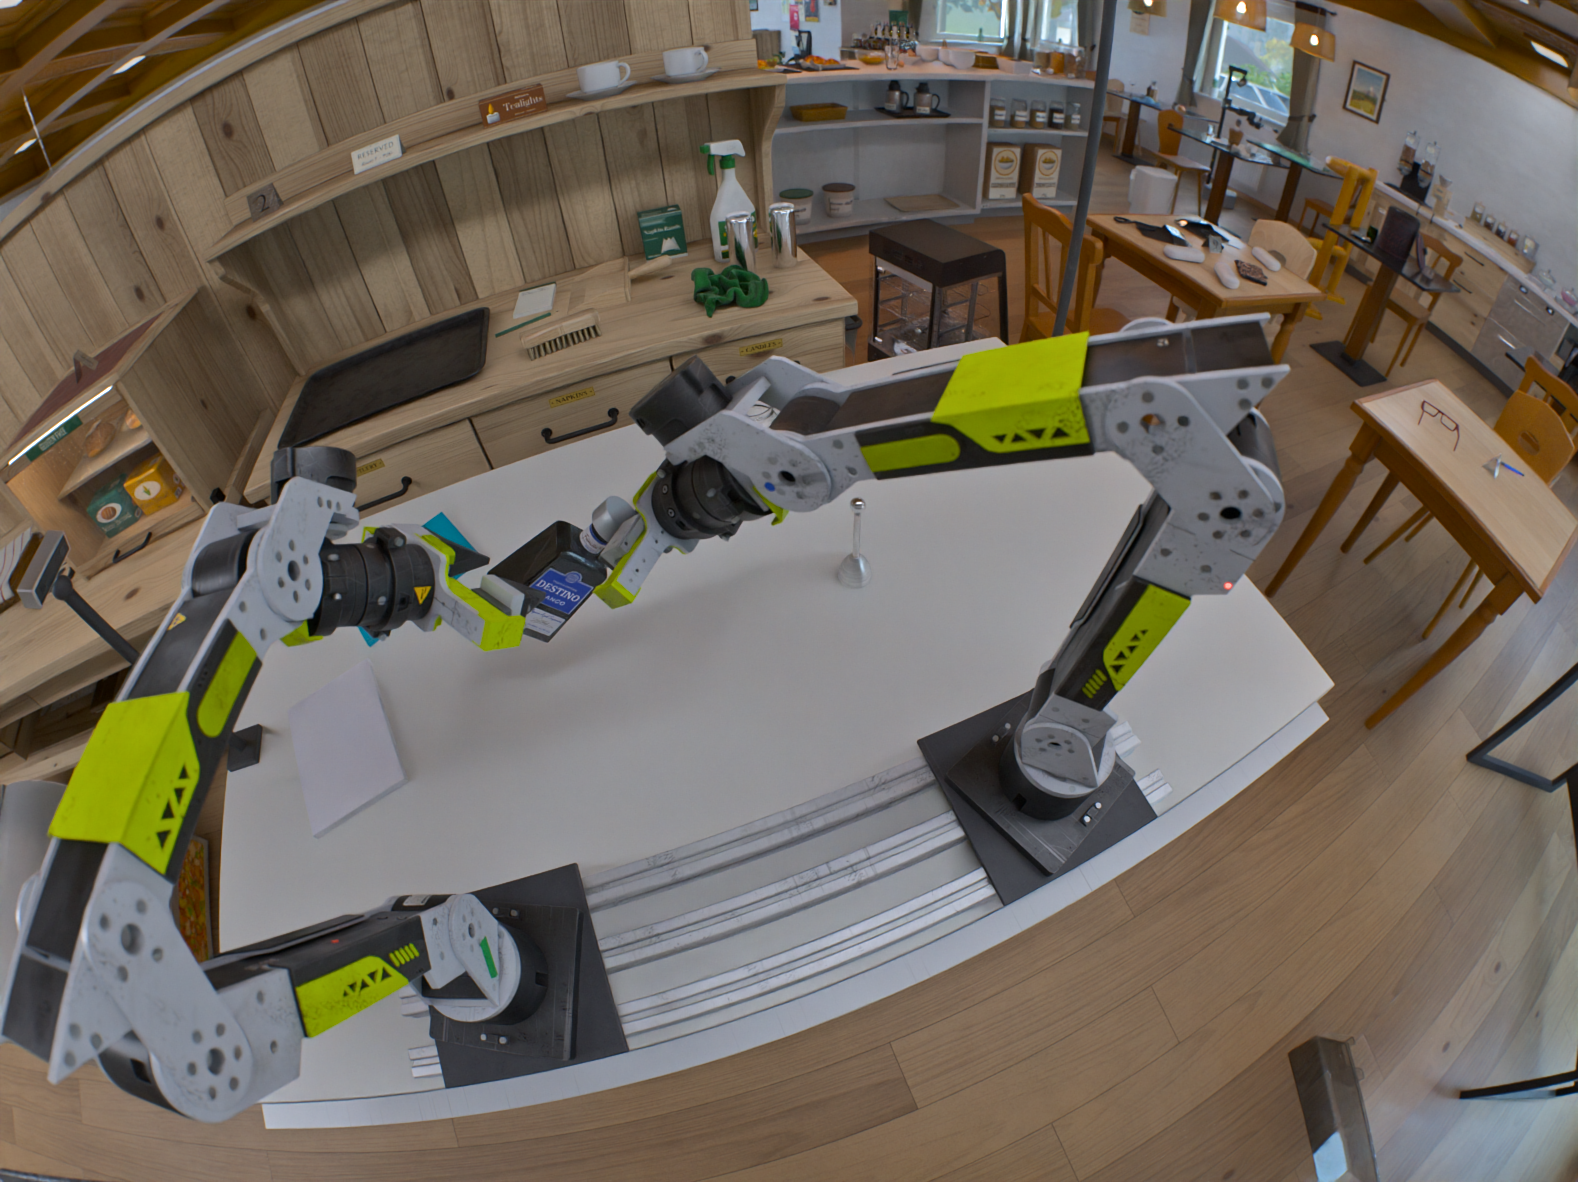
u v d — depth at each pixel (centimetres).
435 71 88.3
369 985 26.0
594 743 67.6
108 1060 10.9
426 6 77.2
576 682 72.7
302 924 53.0
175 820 16.7
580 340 108.1
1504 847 103.2
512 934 45.0
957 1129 95.4
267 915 53.1
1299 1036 92.5
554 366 103.6
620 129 111.4
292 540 28.3
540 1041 43.5
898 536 84.3
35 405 84.6
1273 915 112.5
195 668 20.2
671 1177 91.6
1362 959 99.3
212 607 23.7
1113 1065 99.0
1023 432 28.2
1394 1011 88.0
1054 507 86.4
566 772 65.5
